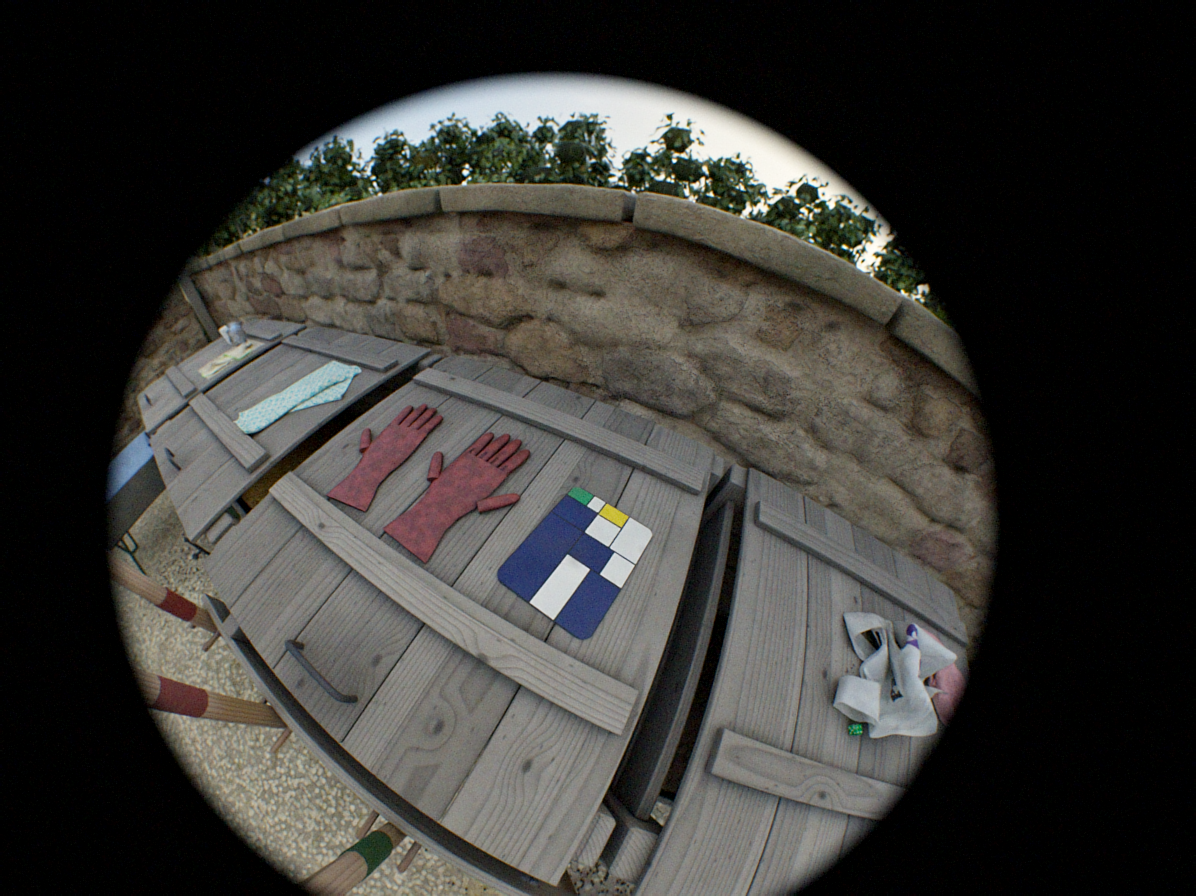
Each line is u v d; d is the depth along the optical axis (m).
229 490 0.462
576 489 0.518
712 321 0.506
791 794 0.244
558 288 0.620
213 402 0.650
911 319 0.264
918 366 0.319
